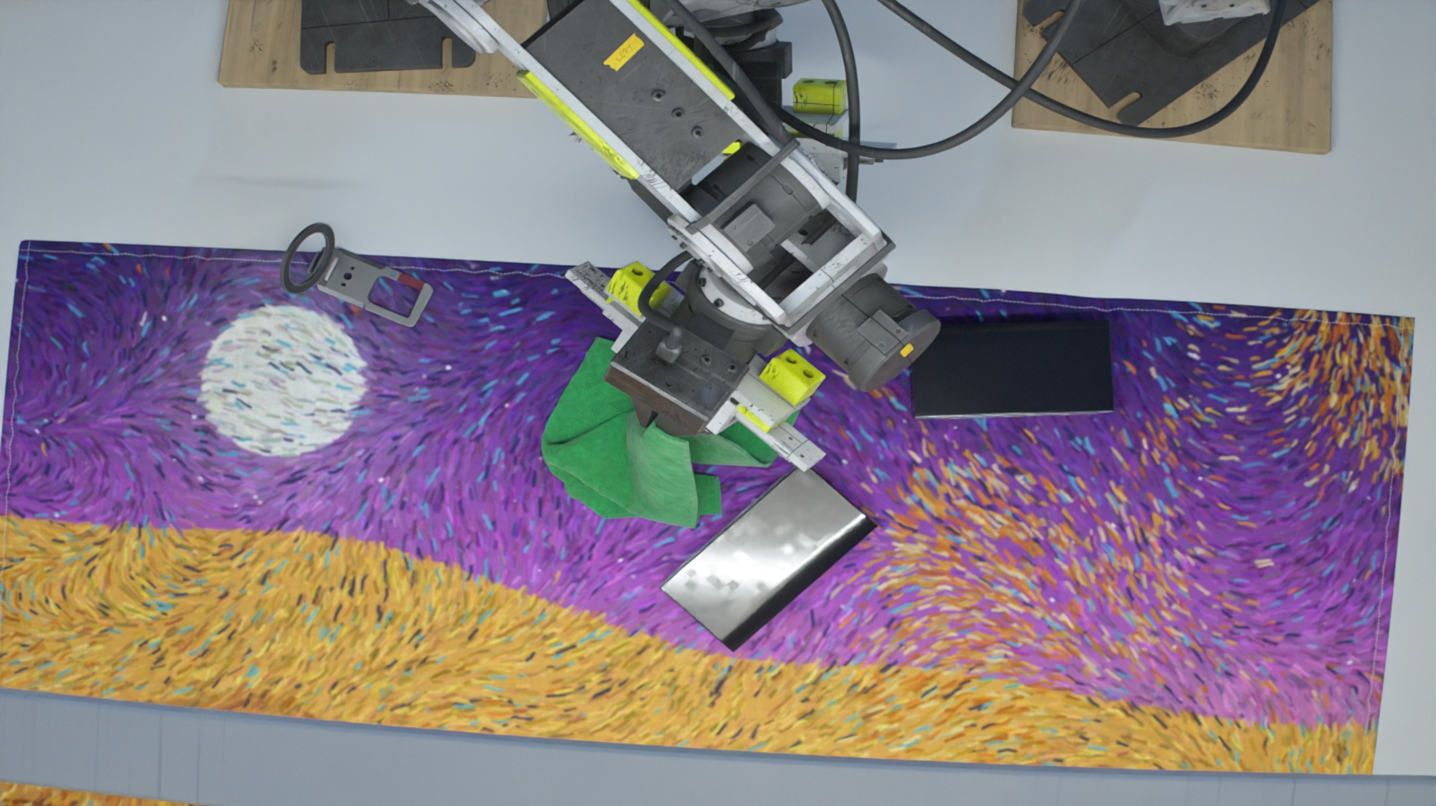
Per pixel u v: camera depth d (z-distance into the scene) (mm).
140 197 1324
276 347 1320
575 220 1324
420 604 1316
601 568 1317
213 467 1318
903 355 1035
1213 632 1317
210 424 1319
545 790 603
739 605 1290
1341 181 1325
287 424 1319
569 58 918
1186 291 1323
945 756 1314
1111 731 1315
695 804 603
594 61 922
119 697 1314
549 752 603
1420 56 1328
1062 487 1319
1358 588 1317
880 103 1326
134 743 603
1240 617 1317
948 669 1316
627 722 1314
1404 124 1326
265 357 1320
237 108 1325
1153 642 1316
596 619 1316
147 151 1325
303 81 1309
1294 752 1314
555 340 1321
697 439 1286
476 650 1316
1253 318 1322
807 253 1020
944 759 1314
